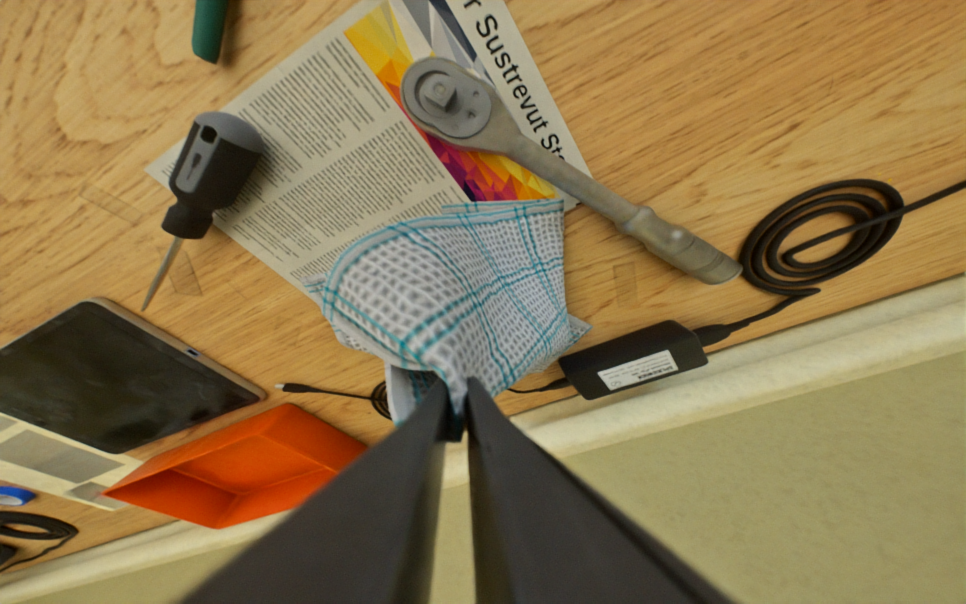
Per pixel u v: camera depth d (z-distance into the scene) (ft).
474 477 0.196
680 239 0.602
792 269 0.738
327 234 0.666
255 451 1.130
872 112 0.554
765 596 0.505
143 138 0.557
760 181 0.619
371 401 0.979
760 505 0.609
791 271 0.725
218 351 0.859
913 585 0.451
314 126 0.550
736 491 0.647
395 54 0.495
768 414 0.753
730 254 0.712
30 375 0.862
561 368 0.855
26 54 0.488
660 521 0.661
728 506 0.631
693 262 0.636
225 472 1.212
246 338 0.833
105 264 0.700
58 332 0.776
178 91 0.519
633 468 0.787
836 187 0.612
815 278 0.744
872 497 0.549
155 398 0.927
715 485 0.673
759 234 0.666
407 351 0.268
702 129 0.565
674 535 0.630
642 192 0.628
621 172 0.605
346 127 0.552
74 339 0.790
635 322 0.824
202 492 1.218
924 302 0.786
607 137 0.569
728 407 0.787
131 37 0.478
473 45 0.490
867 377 0.724
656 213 0.654
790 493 0.604
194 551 1.292
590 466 0.846
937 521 0.492
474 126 0.495
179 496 1.159
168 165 0.583
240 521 1.163
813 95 0.537
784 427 0.712
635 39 0.490
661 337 0.765
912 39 0.496
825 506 0.566
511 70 0.509
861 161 0.601
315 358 0.880
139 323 0.775
